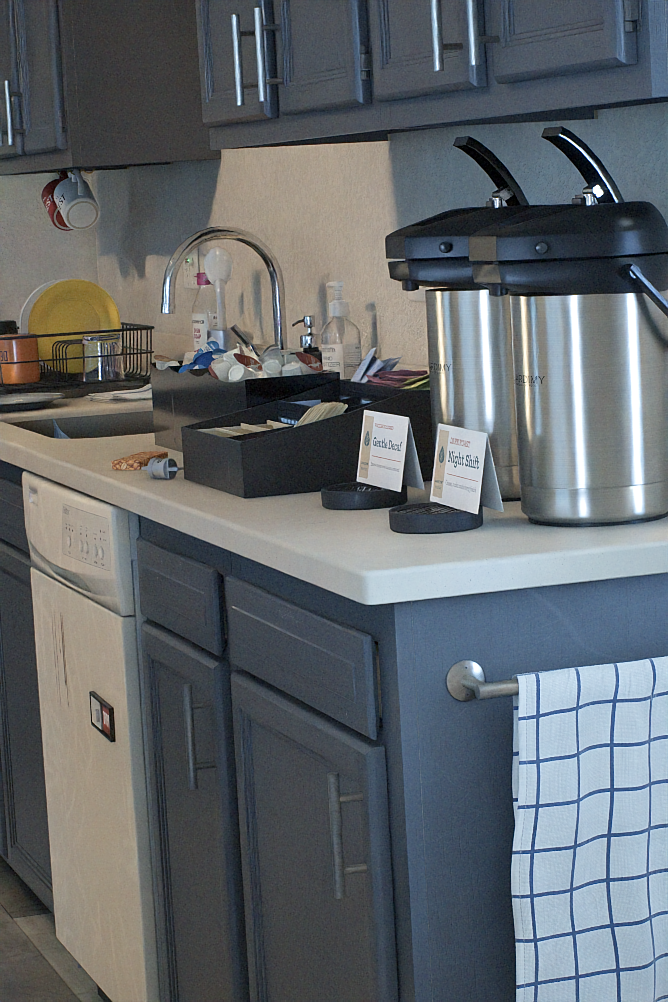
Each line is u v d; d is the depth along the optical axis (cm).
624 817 260.5
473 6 291.2
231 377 359.0
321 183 459.2
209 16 404.4
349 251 448.2
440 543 273.1
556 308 276.4
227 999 326.3
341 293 436.5
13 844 457.7
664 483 281.2
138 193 581.7
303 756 289.1
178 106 512.9
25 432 437.1
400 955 267.0
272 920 307.0
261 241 455.9
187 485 342.1
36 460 399.6
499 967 266.5
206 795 330.7
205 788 330.8
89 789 385.4
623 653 267.7
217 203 522.5
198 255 539.0
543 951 259.2
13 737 451.5
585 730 259.1
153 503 332.8
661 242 278.3
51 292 530.4
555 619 264.8
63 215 560.6
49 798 414.4
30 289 620.2
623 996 262.4
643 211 277.0
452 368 305.0
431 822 262.5
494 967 266.3
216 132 410.6
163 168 559.4
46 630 404.6
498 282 276.2
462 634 261.6
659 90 262.1
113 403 489.8
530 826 257.7
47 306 531.2
